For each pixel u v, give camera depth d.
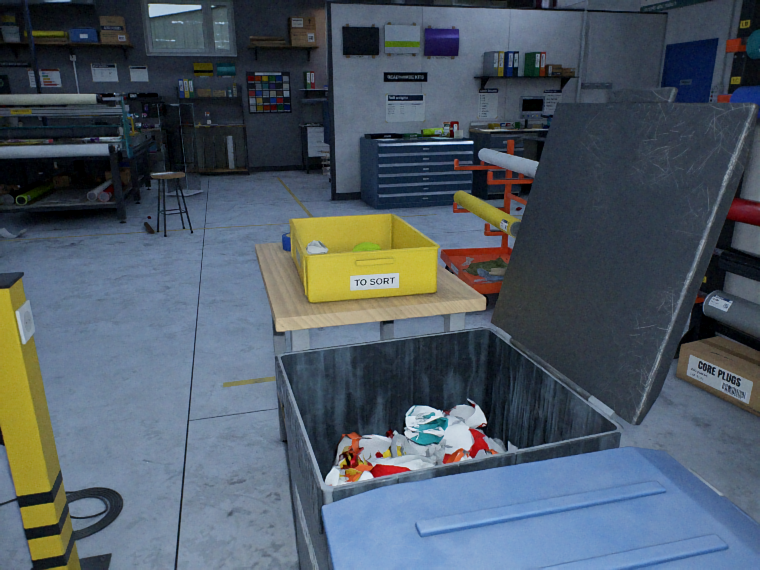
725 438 2.289
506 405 1.297
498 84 8.118
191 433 2.363
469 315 3.637
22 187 6.888
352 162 7.907
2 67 9.901
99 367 2.967
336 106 7.636
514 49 8.031
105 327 3.501
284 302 1.488
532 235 1.262
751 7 2.547
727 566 0.615
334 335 3.346
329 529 0.701
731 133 0.839
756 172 2.738
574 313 1.096
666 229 0.922
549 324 1.160
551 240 1.197
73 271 4.694
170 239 5.775
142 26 10.261
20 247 5.512
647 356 0.919
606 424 0.970
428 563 0.628
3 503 1.949
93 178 8.374
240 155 11.295
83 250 5.372
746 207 2.581
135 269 4.733
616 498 0.716
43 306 3.880
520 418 1.242
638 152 1.005
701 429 2.353
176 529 1.829
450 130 7.606
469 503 0.719
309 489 0.882
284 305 1.466
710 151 0.868
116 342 3.278
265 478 2.074
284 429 2.271
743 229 2.834
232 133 11.139
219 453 2.226
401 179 7.259
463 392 1.385
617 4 9.480
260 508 1.921
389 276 1.500
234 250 5.315
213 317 3.648
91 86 10.327
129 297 4.044
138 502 1.955
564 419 1.086
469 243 5.487
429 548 0.649
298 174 10.966
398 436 1.140
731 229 2.858
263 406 2.568
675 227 0.907
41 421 1.435
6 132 6.023
